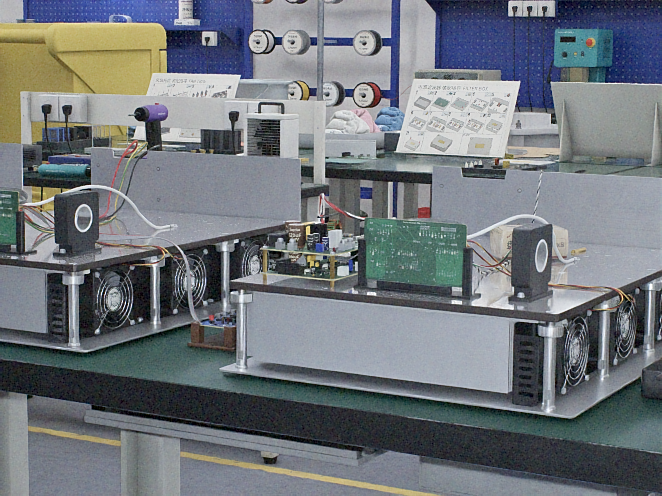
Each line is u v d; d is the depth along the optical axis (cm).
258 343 195.6
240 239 250.6
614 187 232.0
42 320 212.9
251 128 447.1
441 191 246.3
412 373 185.1
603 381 191.0
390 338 186.1
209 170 267.9
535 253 181.8
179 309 233.0
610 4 831.4
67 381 200.8
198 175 269.2
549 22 849.7
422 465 233.6
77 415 497.3
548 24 850.1
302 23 932.3
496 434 171.1
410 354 185.0
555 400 180.7
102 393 198.1
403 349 185.4
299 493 414.3
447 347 182.4
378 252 188.9
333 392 188.0
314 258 203.6
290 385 191.6
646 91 558.2
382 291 188.0
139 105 487.5
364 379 190.9
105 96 493.7
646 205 229.8
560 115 581.2
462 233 183.0
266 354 195.2
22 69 771.7
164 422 244.4
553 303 180.6
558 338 181.1
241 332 195.7
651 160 559.5
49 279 211.1
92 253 218.5
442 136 580.4
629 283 196.2
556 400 180.7
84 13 1006.9
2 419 304.3
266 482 424.3
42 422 487.9
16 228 216.8
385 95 878.9
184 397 191.7
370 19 909.2
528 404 177.4
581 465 166.5
